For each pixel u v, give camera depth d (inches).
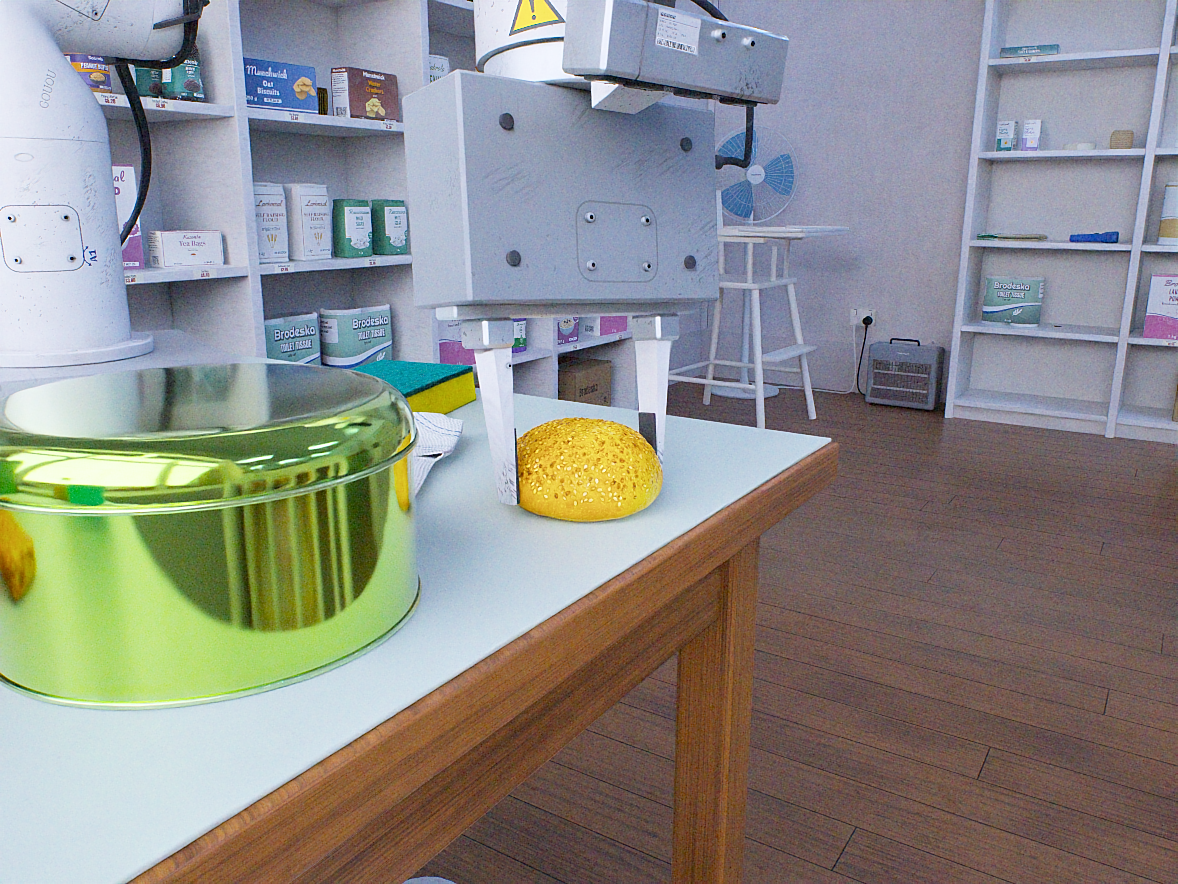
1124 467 125.64
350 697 10.00
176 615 9.57
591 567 13.58
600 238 15.20
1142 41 139.37
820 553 94.26
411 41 96.71
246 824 8.14
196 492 9.30
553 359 123.90
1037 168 150.22
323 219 90.66
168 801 8.26
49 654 9.70
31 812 8.10
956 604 82.49
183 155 84.06
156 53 27.93
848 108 164.77
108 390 11.61
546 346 123.93
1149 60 134.81
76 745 9.09
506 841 51.67
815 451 20.26
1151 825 53.32
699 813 22.10
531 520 15.55
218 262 82.20
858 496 112.58
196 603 9.60
